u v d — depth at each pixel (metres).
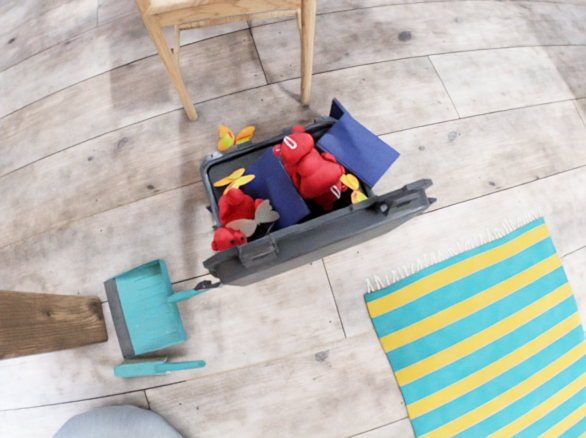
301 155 0.730
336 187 0.807
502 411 0.870
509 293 0.945
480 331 0.921
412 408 0.879
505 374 0.894
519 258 0.966
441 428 0.865
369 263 0.970
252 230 0.831
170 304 0.897
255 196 0.859
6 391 0.874
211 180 0.890
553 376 0.888
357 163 0.873
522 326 0.922
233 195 0.749
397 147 1.043
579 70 1.139
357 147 0.882
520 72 1.120
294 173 0.804
